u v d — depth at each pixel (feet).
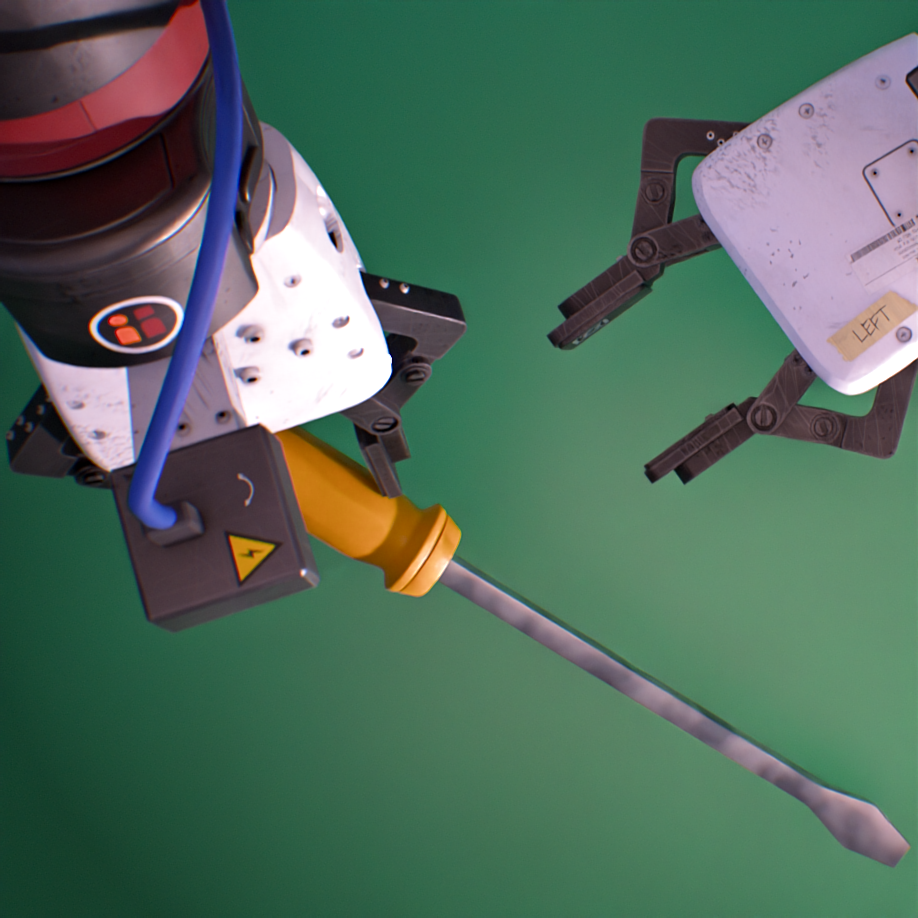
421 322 2.026
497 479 2.701
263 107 2.736
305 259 1.808
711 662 2.684
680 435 2.705
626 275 2.233
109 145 1.515
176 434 1.626
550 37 2.742
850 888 2.664
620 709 2.680
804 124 2.169
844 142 2.160
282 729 2.679
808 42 2.741
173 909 2.663
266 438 1.614
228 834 2.670
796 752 2.676
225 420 1.625
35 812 2.672
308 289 1.838
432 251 2.722
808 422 2.218
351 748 2.677
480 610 2.689
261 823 2.670
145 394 1.656
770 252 2.175
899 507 2.698
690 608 2.689
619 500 2.699
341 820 2.671
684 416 2.707
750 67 2.739
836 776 2.674
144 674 2.684
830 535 2.696
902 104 2.155
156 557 1.585
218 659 2.685
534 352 2.713
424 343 2.058
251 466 1.606
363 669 2.684
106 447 1.943
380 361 1.985
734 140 2.187
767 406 2.210
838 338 2.170
